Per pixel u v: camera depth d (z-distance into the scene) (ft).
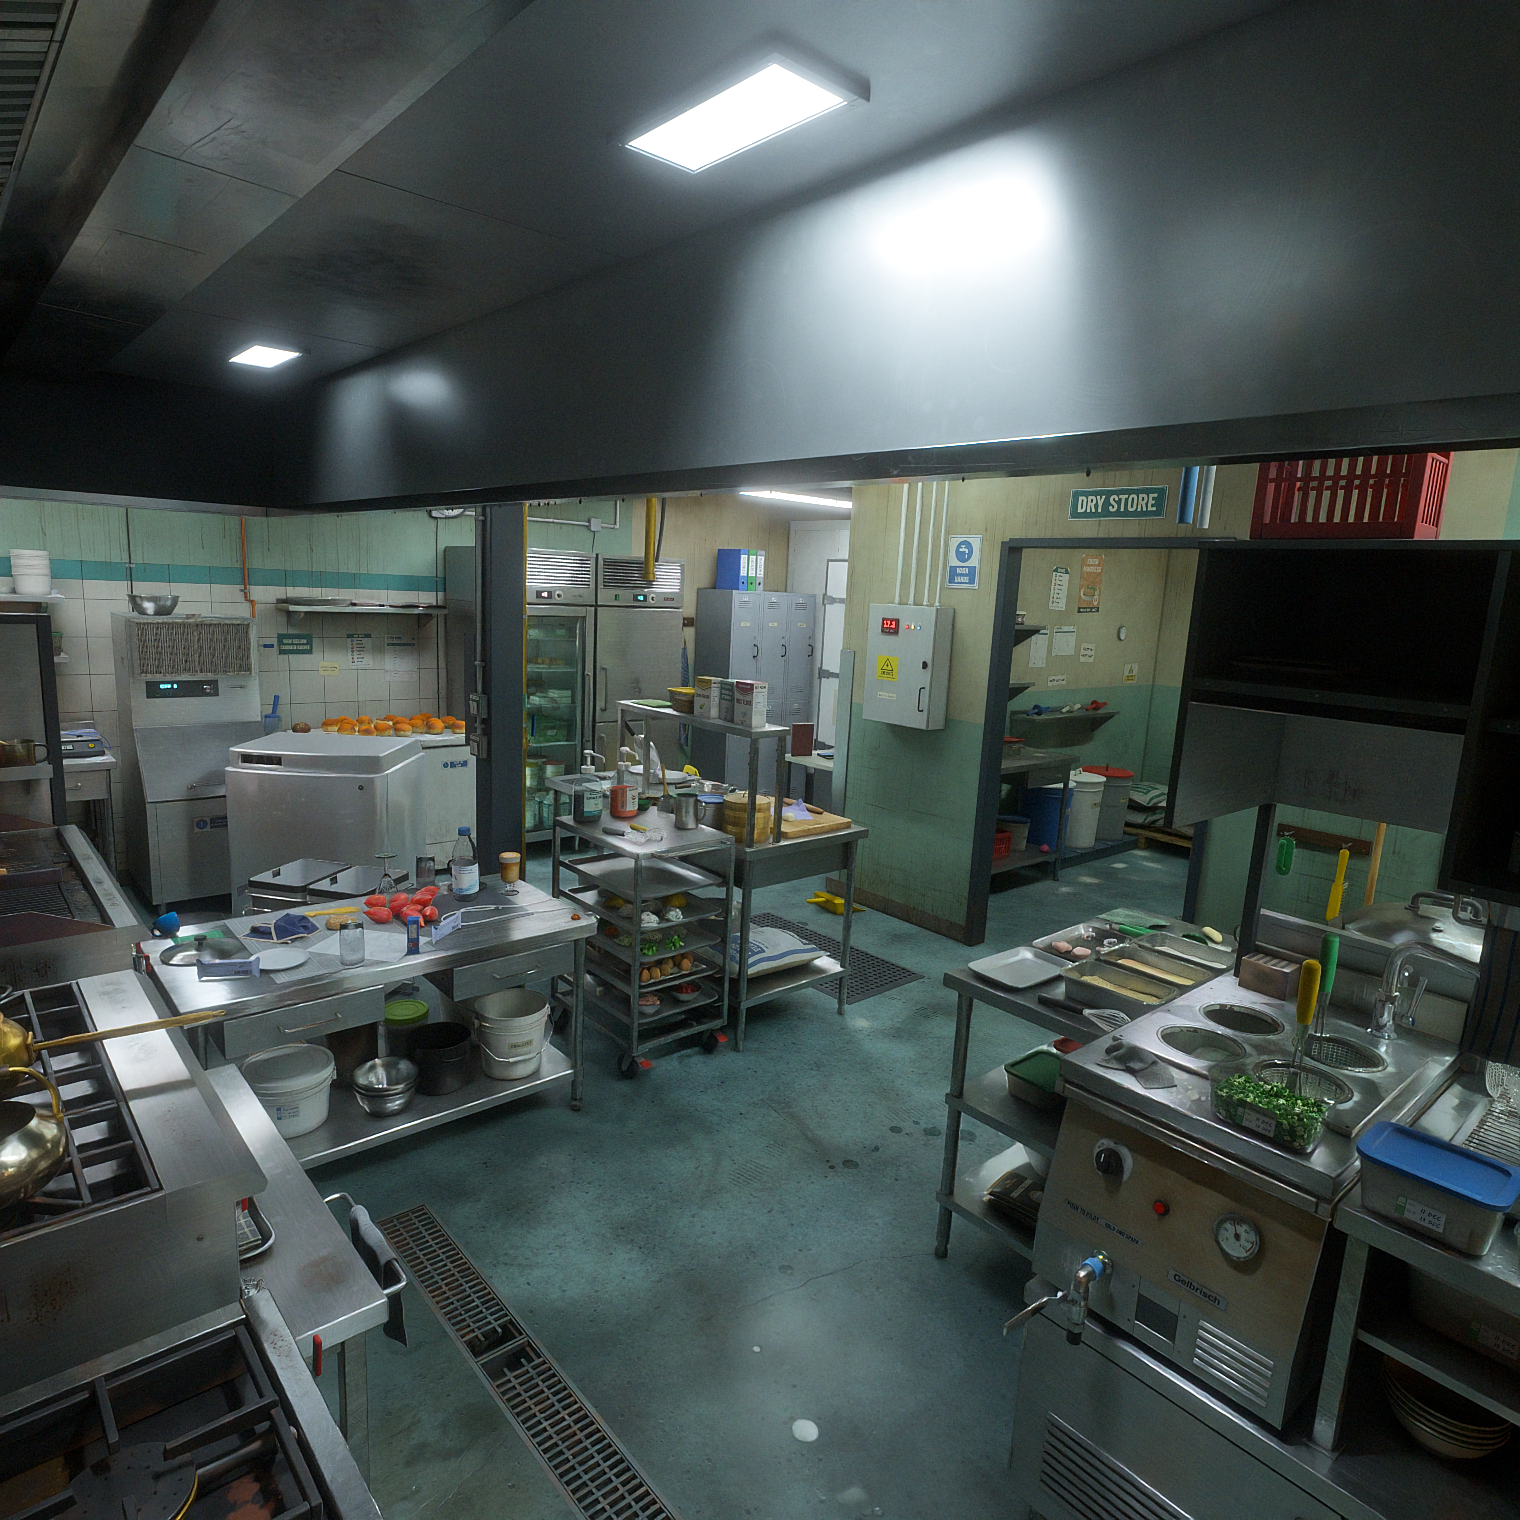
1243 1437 5.055
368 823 15.013
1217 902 13.693
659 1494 6.521
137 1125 5.065
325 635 19.480
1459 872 5.038
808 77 3.585
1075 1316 5.454
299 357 8.929
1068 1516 5.942
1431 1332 4.827
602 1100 11.405
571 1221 9.238
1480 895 4.844
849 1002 14.427
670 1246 8.960
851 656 18.564
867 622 18.217
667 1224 9.265
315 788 14.805
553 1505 6.408
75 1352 4.403
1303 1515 4.867
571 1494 6.497
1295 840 12.842
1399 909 7.546
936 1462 6.869
